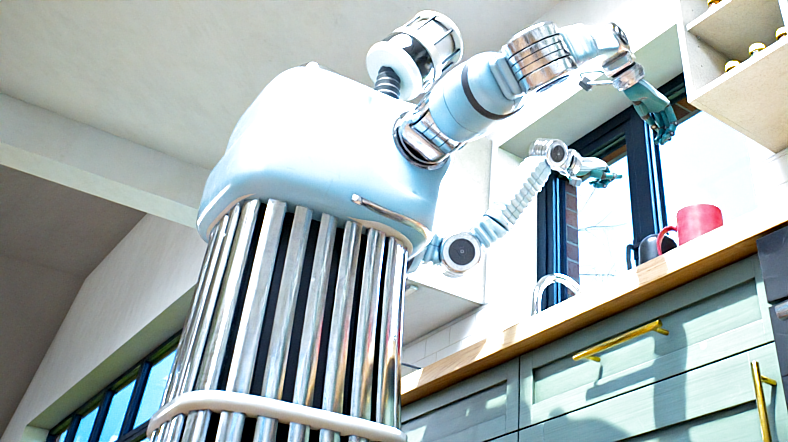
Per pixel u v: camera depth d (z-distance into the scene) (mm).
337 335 1233
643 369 1344
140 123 4000
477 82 1279
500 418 1577
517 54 1228
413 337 3054
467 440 1629
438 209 1466
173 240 6717
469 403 1687
